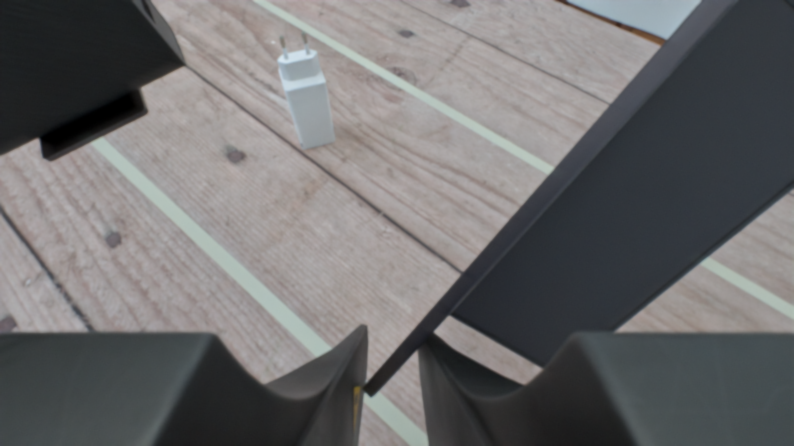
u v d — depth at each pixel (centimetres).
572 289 15.7
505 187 35.3
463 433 6.2
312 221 33.3
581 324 16.5
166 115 39.6
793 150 12.5
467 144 37.9
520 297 16.1
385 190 35.0
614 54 45.3
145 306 29.3
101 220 33.1
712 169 13.0
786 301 29.9
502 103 40.9
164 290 30.0
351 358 9.2
